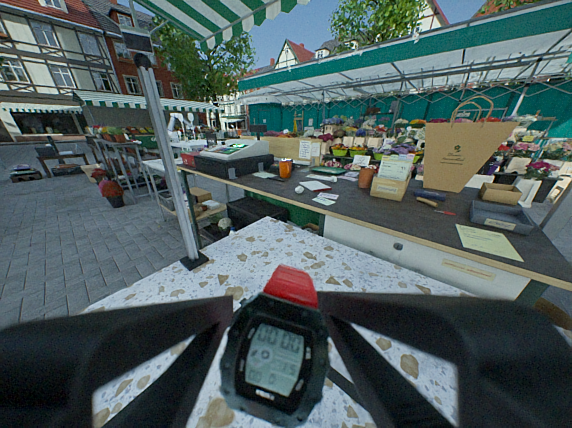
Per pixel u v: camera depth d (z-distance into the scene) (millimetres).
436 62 3885
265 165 1314
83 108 9818
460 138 774
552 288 1448
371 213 664
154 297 424
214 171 1177
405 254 571
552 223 552
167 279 474
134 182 4037
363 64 3295
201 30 2144
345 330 77
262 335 77
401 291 438
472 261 470
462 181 839
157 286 453
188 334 55
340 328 78
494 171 3253
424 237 520
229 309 94
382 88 6985
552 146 2837
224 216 2629
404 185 740
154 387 56
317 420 246
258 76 5085
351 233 670
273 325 77
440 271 524
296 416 72
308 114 9587
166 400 53
